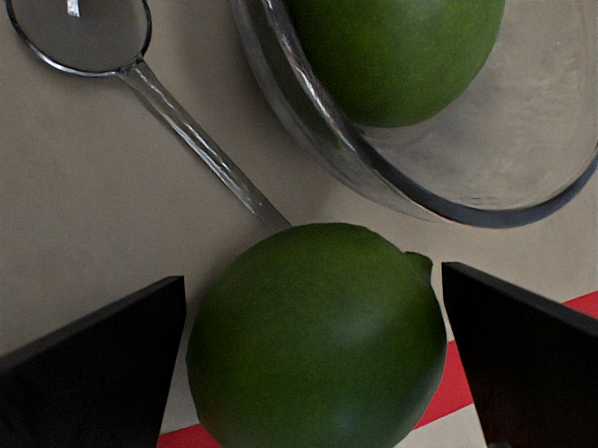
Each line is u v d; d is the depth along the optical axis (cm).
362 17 8.2
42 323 10.5
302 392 7.3
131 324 7.2
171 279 9.6
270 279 8.3
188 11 12.4
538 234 20.0
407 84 9.2
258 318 7.9
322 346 7.3
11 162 10.3
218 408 8.1
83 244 11.0
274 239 9.6
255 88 13.4
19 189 10.3
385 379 7.5
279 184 13.7
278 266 8.4
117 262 11.4
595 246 22.4
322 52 9.2
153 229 11.8
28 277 10.4
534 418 5.6
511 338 6.2
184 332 12.2
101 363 6.1
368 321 7.5
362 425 7.5
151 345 8.0
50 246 10.6
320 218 14.4
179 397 12.0
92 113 11.2
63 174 10.8
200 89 12.6
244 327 8.0
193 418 12.2
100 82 11.3
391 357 7.4
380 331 7.5
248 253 9.7
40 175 10.6
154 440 7.8
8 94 10.3
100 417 6.0
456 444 17.2
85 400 5.7
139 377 7.4
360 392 7.3
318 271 8.0
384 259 8.5
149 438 7.6
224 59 12.9
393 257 8.7
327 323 7.4
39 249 10.5
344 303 7.6
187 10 12.4
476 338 7.7
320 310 7.6
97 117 11.2
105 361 6.3
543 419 5.4
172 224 12.1
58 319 10.7
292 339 7.4
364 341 7.4
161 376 8.3
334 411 7.3
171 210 12.1
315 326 7.5
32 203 10.5
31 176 10.5
